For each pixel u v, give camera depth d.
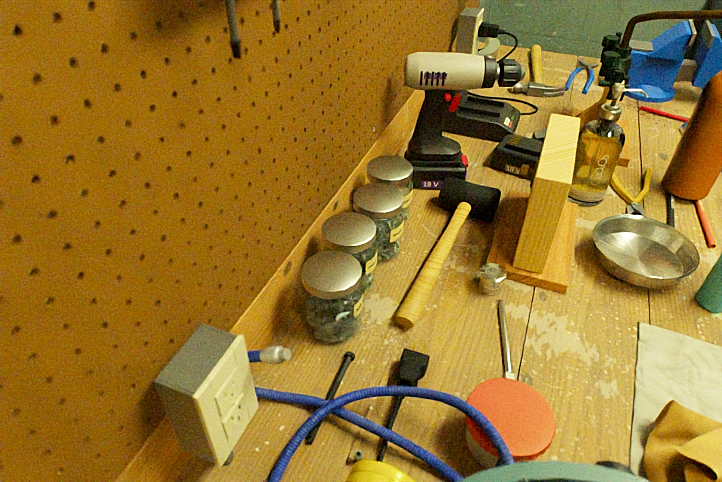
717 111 0.821
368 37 0.736
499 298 0.743
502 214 0.870
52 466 0.362
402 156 1.049
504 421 0.531
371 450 0.562
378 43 0.784
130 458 0.446
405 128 1.077
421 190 0.954
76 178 0.321
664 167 1.028
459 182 0.875
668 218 0.888
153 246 0.406
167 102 0.381
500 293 0.750
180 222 0.436
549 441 0.514
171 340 0.465
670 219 0.880
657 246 0.818
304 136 0.616
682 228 0.875
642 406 0.607
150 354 0.436
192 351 0.445
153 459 0.487
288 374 0.637
